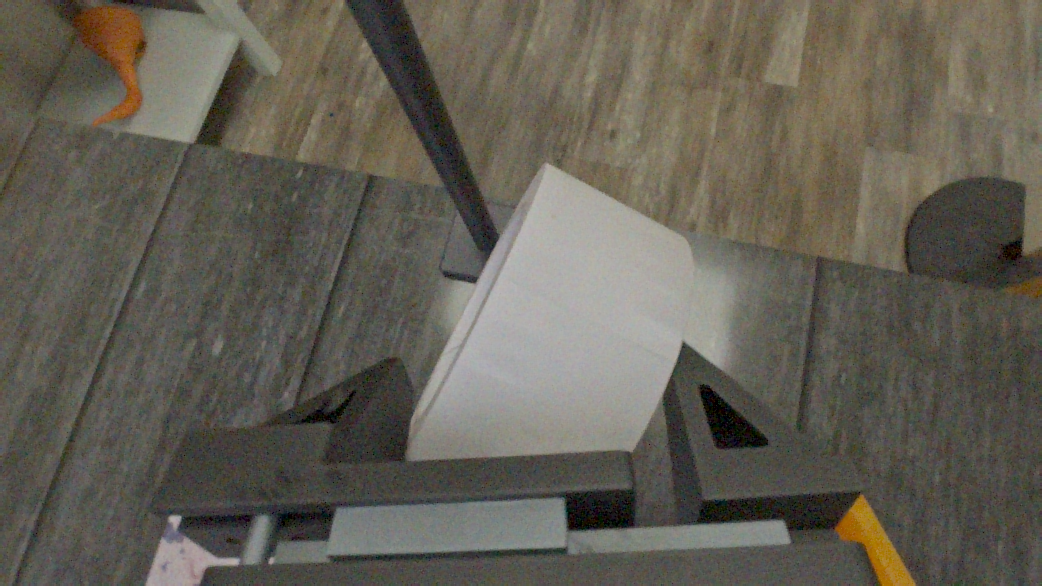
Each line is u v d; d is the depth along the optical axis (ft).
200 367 1.356
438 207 1.392
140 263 1.452
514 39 4.934
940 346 1.171
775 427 0.391
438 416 0.428
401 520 0.300
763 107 4.488
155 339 1.390
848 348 1.192
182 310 1.402
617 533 0.298
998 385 1.137
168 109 4.442
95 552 1.267
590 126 4.622
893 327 1.192
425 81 0.704
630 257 0.460
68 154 1.577
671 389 0.449
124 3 5.299
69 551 1.274
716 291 1.258
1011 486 1.086
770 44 4.629
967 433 1.121
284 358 1.336
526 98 4.762
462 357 0.412
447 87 4.884
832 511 0.374
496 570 0.267
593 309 0.428
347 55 5.103
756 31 4.677
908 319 1.193
